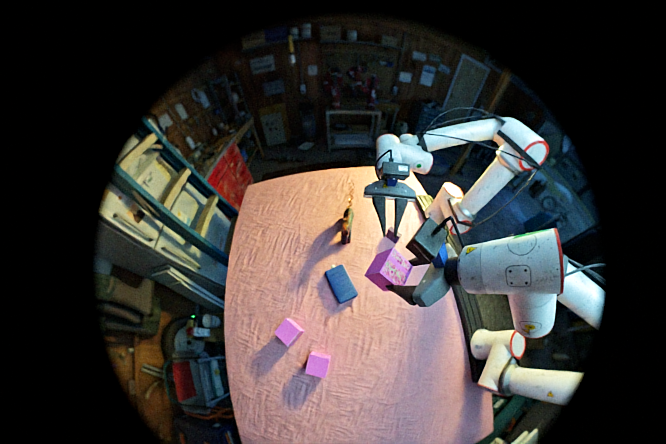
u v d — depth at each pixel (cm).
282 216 83.2
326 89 159.7
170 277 71.8
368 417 48.0
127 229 33.0
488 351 45.7
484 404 46.6
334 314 64.5
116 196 23.9
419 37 95.4
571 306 12.5
